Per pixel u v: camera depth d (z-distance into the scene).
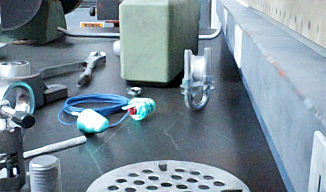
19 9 1.083
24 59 0.974
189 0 0.823
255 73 0.422
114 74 0.828
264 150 0.466
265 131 0.503
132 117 0.574
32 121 0.307
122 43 0.713
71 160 0.439
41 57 0.999
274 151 0.442
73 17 3.257
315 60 0.334
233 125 0.545
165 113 0.592
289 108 0.263
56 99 0.654
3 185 0.342
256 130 0.527
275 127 0.307
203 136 0.507
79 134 0.512
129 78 0.722
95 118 0.498
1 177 0.342
